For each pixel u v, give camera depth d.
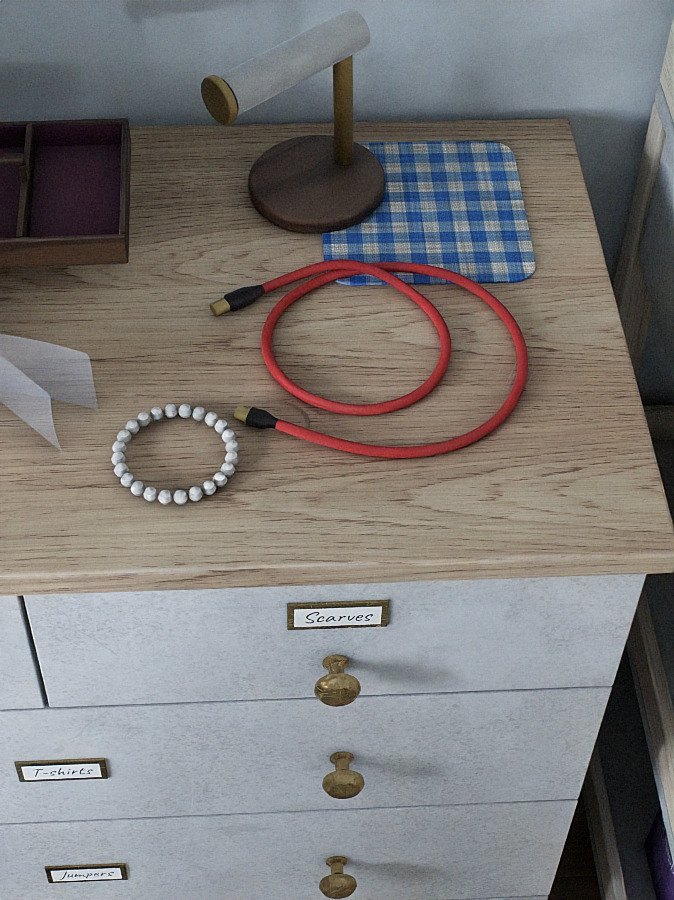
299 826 1.317
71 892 1.392
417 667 1.130
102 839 1.315
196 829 1.311
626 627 1.105
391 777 1.259
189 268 1.188
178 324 1.147
